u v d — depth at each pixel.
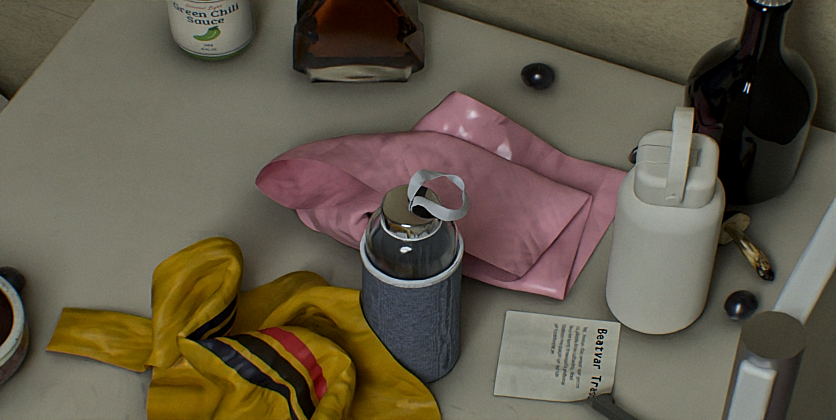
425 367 1.800
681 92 2.007
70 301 1.876
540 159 1.947
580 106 1.998
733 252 1.905
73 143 1.974
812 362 1.331
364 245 1.712
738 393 1.210
